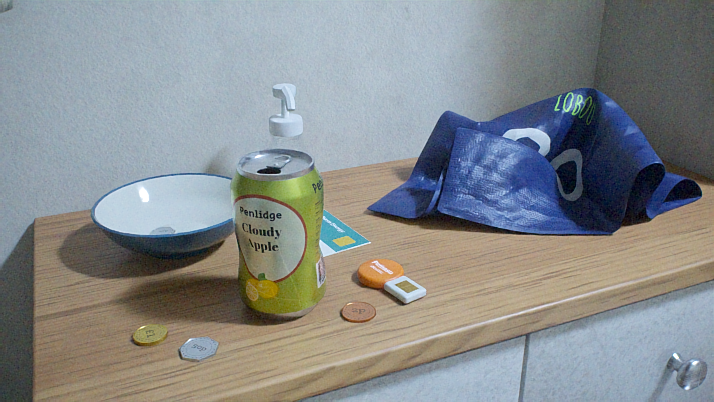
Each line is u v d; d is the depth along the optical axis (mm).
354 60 736
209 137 701
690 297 585
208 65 673
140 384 421
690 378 584
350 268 558
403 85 773
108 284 535
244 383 422
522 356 522
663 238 606
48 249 592
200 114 688
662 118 795
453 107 813
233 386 419
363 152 784
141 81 652
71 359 445
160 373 431
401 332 472
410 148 809
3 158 627
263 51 691
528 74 841
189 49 660
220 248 592
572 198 681
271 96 712
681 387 592
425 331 473
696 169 763
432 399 498
